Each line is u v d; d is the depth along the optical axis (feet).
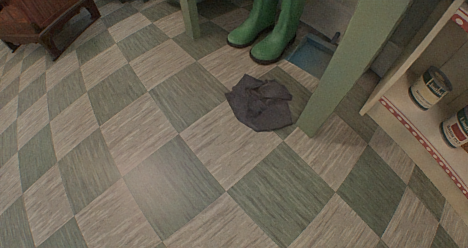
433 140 1.380
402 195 1.554
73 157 1.683
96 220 1.396
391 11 0.635
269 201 1.582
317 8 2.584
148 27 2.816
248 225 1.479
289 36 2.371
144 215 1.473
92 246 1.268
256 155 1.788
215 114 1.992
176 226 1.450
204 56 2.420
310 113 1.649
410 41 1.705
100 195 1.519
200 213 1.517
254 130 1.904
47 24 2.092
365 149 1.827
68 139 1.785
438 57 1.485
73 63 2.446
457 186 1.288
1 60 2.760
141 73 2.276
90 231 1.335
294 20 2.153
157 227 1.432
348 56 1.008
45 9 1.946
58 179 1.542
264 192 1.621
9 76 2.407
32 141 1.735
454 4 0.671
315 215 1.513
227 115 1.990
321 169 1.724
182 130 1.894
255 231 1.454
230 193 1.612
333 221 1.478
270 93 2.059
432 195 1.520
